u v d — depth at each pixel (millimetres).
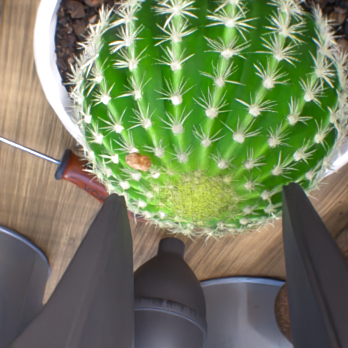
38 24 140
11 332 330
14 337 330
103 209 92
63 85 162
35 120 283
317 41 120
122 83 117
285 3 119
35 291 364
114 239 87
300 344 86
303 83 111
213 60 109
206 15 115
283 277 367
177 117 109
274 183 119
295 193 90
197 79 110
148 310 294
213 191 116
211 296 369
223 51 107
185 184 115
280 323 313
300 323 84
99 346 77
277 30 112
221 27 110
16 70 259
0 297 333
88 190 286
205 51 106
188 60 109
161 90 112
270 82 107
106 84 118
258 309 352
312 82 114
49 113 278
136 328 290
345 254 268
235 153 111
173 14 112
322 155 125
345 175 282
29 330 70
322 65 115
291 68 115
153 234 349
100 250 83
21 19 236
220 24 110
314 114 118
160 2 124
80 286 76
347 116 132
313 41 119
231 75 108
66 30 147
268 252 347
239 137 108
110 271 84
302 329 83
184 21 111
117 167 120
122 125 116
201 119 109
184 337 290
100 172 138
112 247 85
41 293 374
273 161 115
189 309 299
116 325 86
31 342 68
